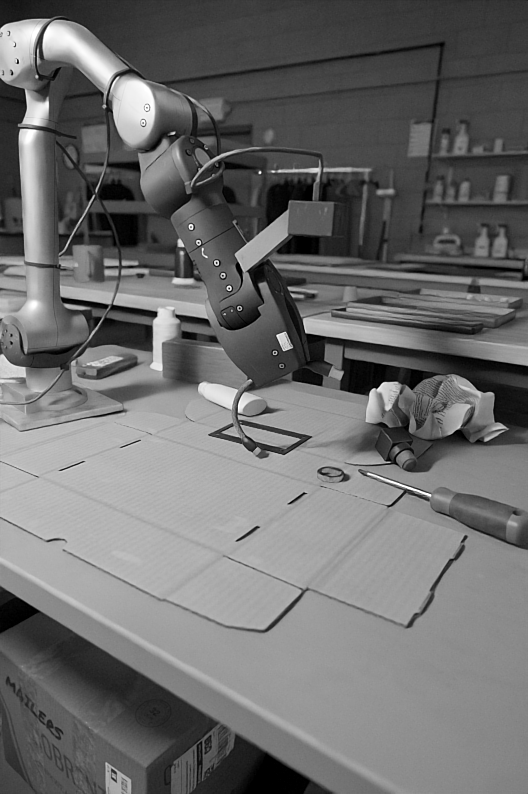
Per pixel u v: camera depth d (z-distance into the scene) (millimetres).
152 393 960
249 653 380
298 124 5434
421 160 4884
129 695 942
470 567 489
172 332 1101
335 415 872
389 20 4763
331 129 5265
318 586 450
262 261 603
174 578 453
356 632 404
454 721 333
